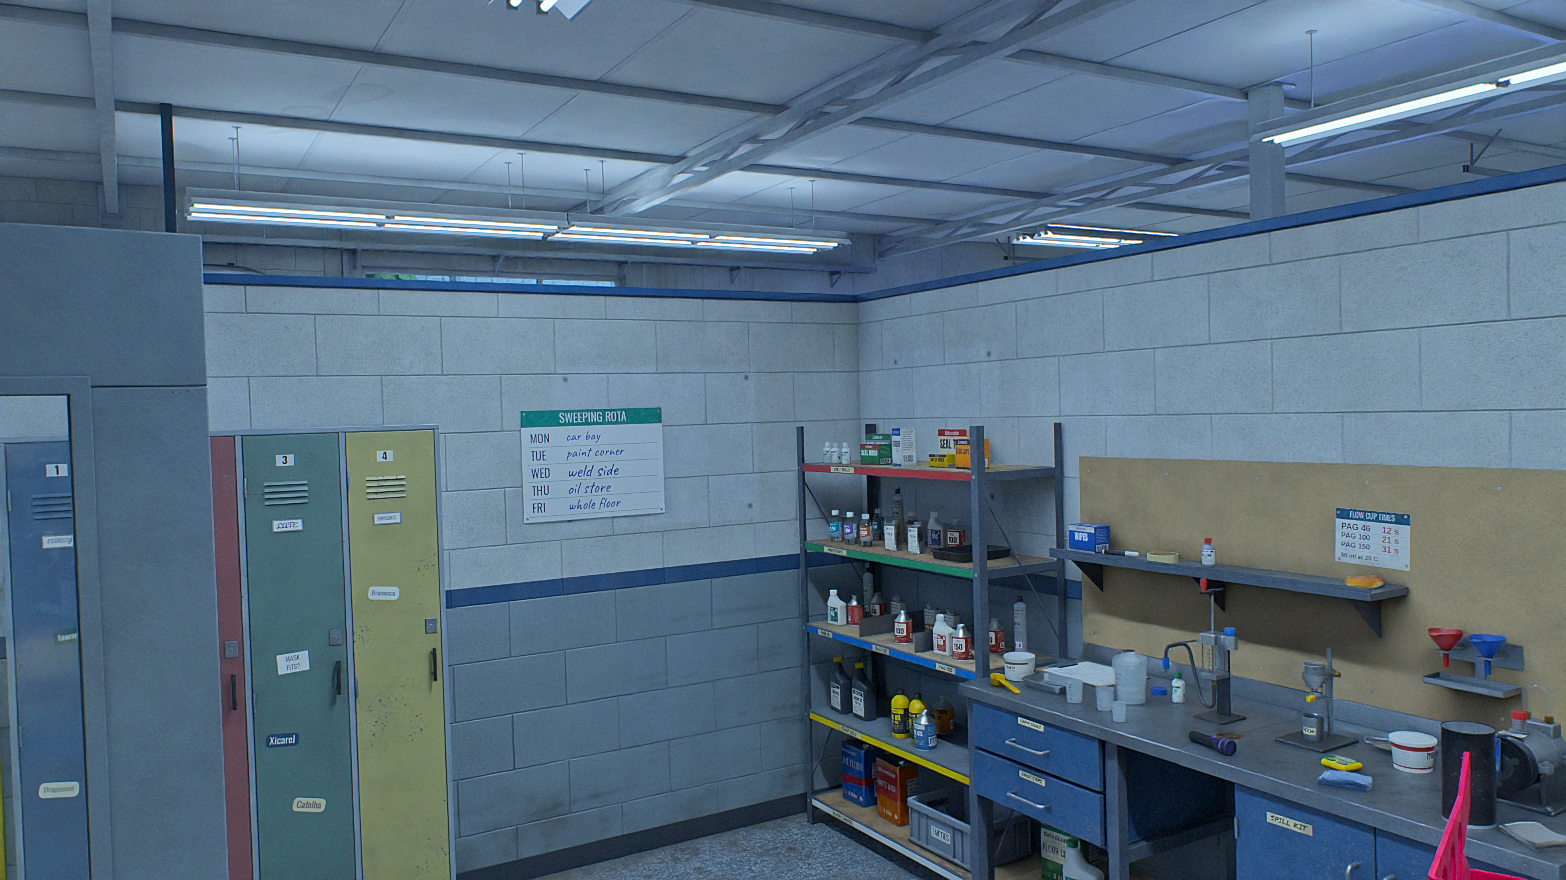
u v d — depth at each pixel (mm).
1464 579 2826
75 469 1236
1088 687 3573
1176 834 3275
